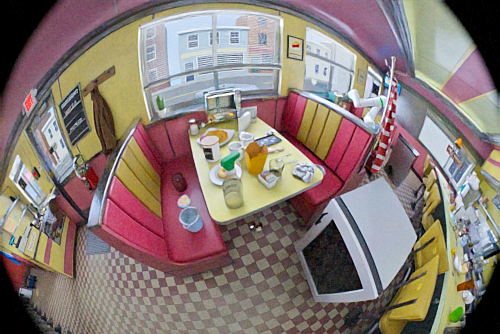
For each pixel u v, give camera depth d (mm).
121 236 367
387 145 648
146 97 889
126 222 444
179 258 721
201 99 1217
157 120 981
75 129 431
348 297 397
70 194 656
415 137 1656
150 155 1033
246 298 873
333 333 431
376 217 510
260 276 1027
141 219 587
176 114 1039
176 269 730
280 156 950
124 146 593
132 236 442
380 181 690
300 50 1066
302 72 1306
